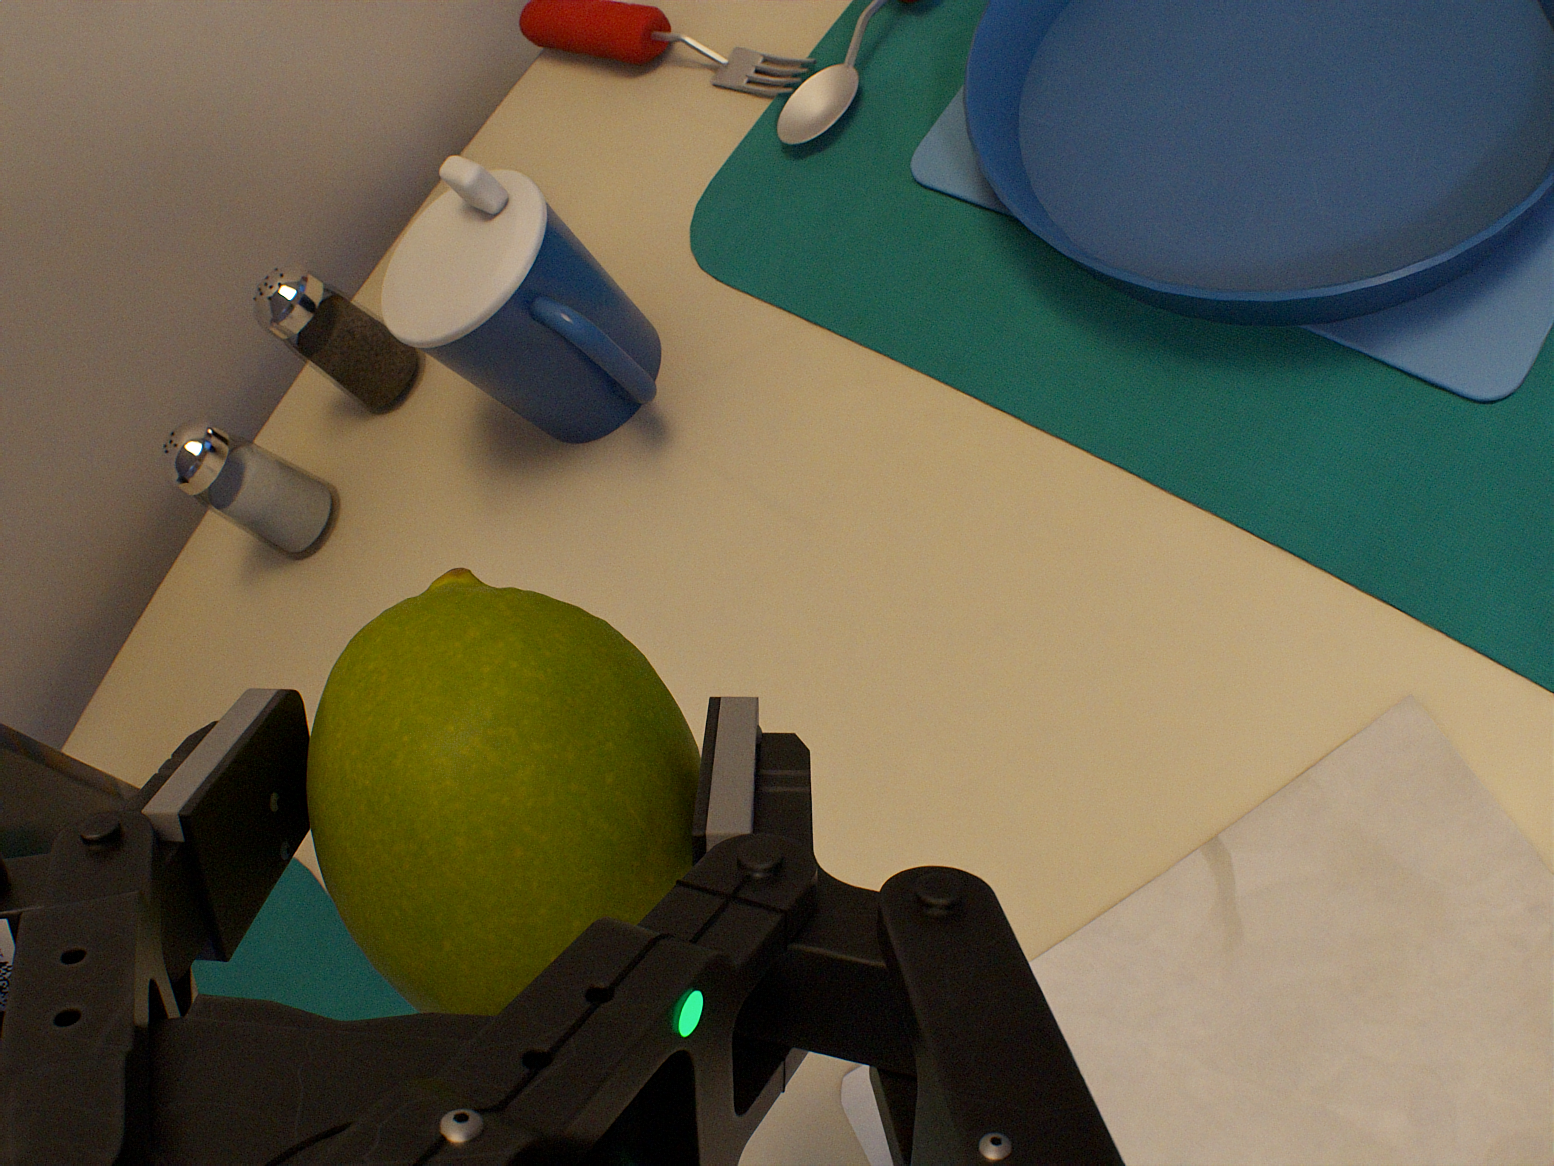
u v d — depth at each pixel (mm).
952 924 115
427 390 554
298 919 470
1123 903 333
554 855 146
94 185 512
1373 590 332
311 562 548
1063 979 332
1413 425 342
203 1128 87
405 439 548
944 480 412
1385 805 310
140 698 577
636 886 152
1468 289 345
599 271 454
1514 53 358
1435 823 302
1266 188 384
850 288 459
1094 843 345
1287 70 396
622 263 525
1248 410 369
